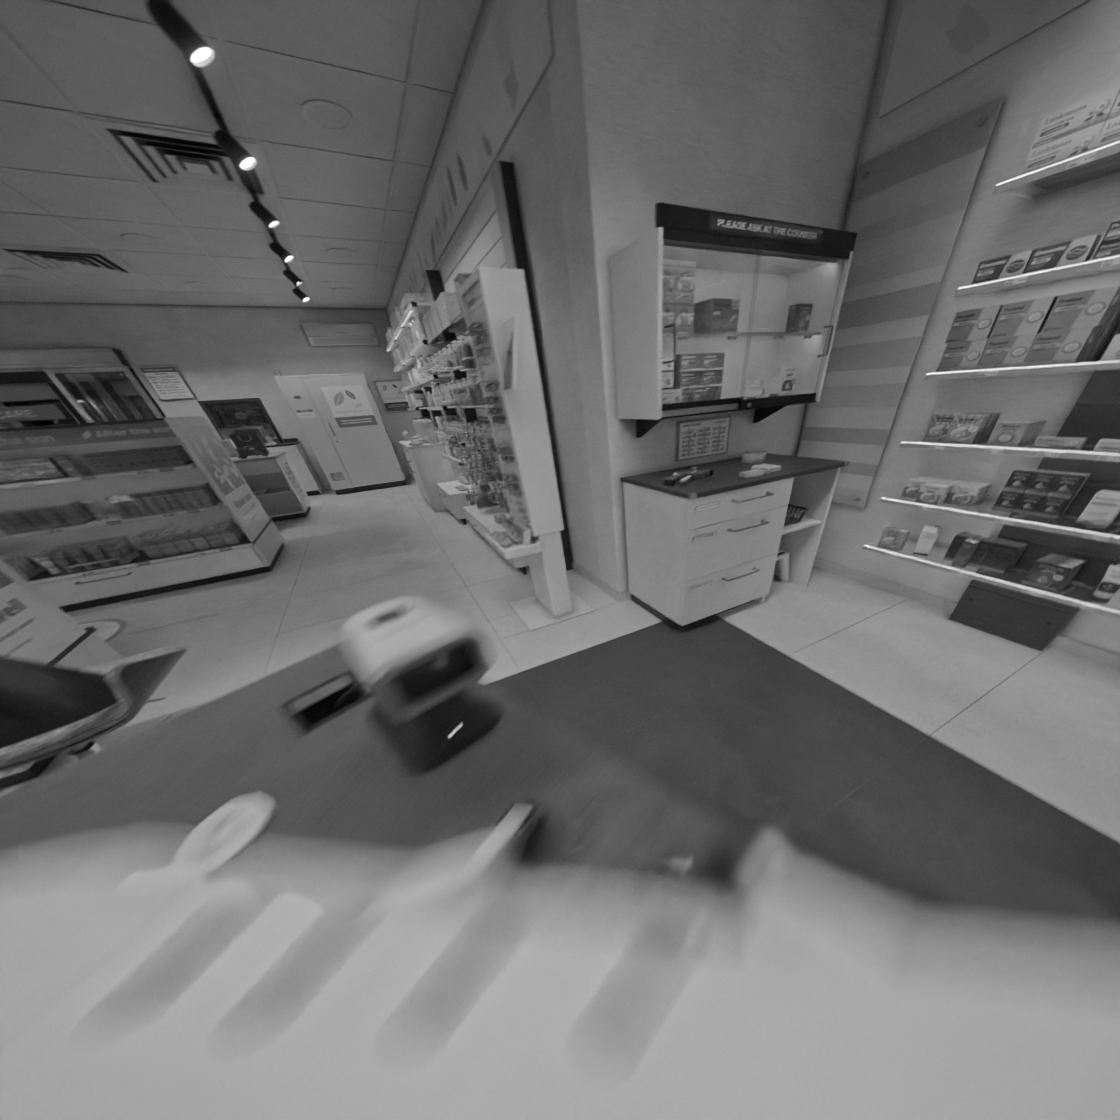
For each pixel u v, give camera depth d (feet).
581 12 3.279
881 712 4.336
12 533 7.312
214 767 1.092
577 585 7.730
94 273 10.847
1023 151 3.941
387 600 7.679
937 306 4.896
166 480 8.643
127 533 8.769
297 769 1.068
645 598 6.463
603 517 6.336
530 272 5.478
